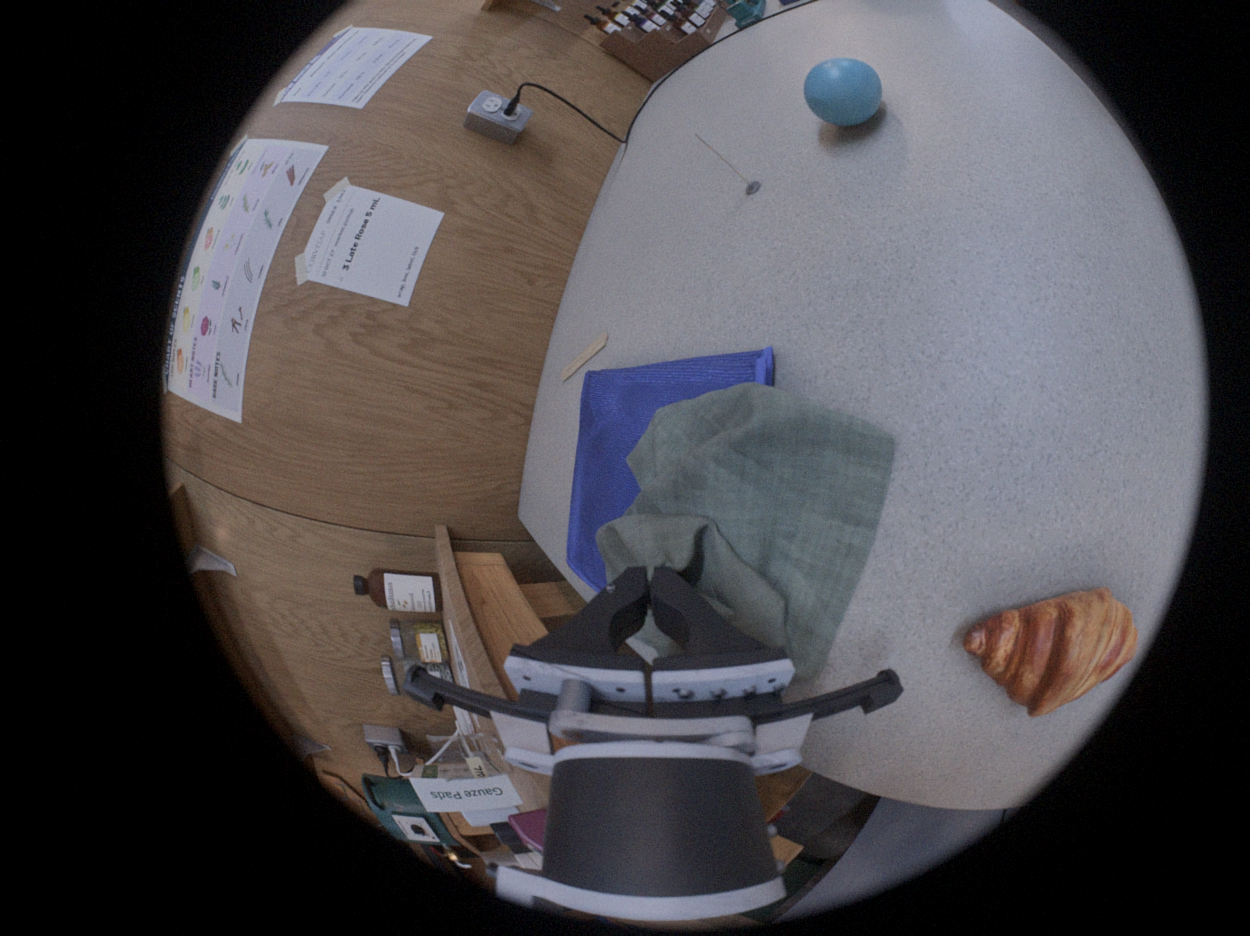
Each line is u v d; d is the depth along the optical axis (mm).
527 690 68
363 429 302
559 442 399
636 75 500
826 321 182
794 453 166
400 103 213
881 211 161
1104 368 59
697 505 180
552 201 458
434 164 304
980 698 65
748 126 264
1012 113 74
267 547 147
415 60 183
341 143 168
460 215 359
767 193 231
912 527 128
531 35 308
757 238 231
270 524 162
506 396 459
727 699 74
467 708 59
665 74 495
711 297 255
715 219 270
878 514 141
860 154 173
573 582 327
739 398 179
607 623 103
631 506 227
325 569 233
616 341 343
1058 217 72
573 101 428
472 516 429
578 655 77
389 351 323
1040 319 90
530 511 440
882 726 96
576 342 416
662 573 141
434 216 331
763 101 255
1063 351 80
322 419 252
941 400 129
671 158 356
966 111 104
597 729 51
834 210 186
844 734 108
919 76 126
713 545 165
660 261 316
